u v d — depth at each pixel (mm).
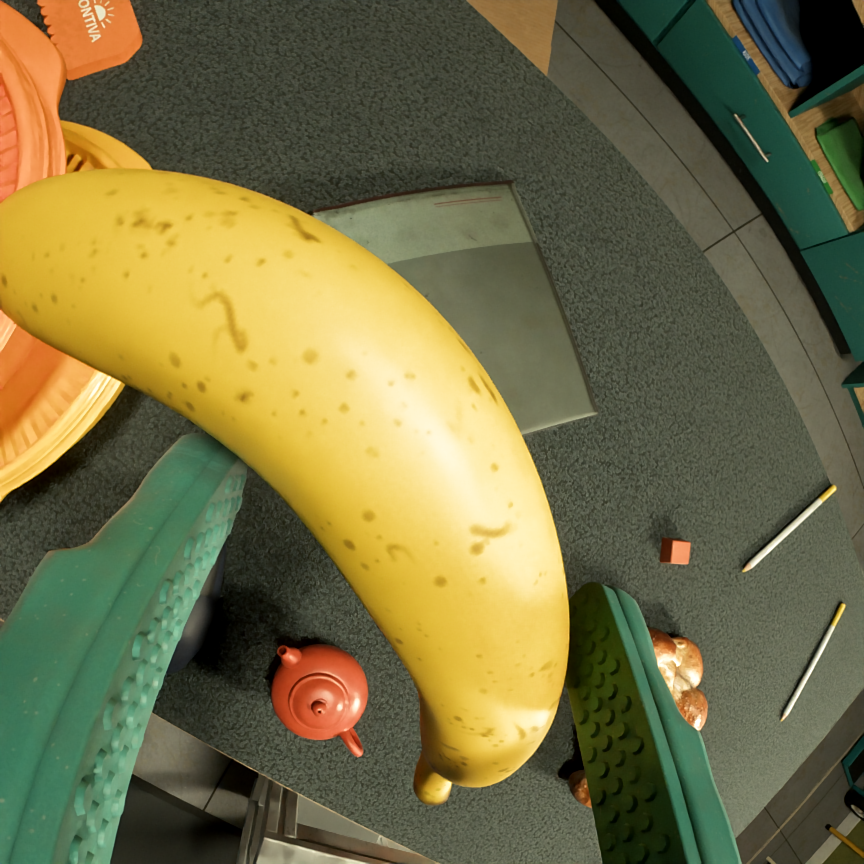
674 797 66
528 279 253
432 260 222
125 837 1134
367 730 431
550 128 170
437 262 224
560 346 293
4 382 99
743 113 400
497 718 82
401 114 141
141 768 1069
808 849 2551
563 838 591
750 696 581
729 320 314
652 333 310
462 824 526
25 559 238
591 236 245
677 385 344
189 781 1141
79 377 139
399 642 70
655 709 75
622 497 392
